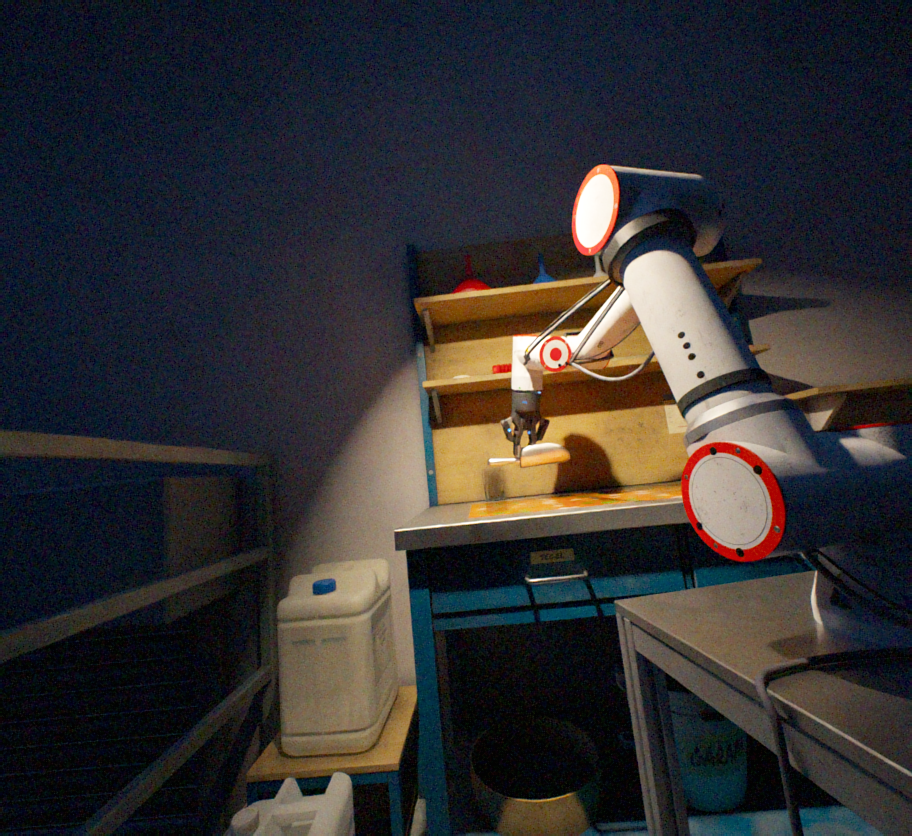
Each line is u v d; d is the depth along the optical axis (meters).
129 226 1.621
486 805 0.886
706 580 0.790
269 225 1.593
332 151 1.626
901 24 1.588
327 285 1.547
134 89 1.710
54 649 1.439
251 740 1.337
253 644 1.378
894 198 1.492
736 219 1.509
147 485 1.124
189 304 1.563
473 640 1.348
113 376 1.536
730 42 1.612
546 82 1.625
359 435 1.461
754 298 1.464
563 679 1.319
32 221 1.645
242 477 1.460
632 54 1.624
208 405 1.503
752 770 0.958
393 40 1.685
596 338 0.905
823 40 1.594
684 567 0.799
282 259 1.571
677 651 0.477
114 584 1.090
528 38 1.657
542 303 1.364
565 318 0.739
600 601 0.797
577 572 0.803
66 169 1.671
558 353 0.939
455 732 1.215
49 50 1.758
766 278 1.472
